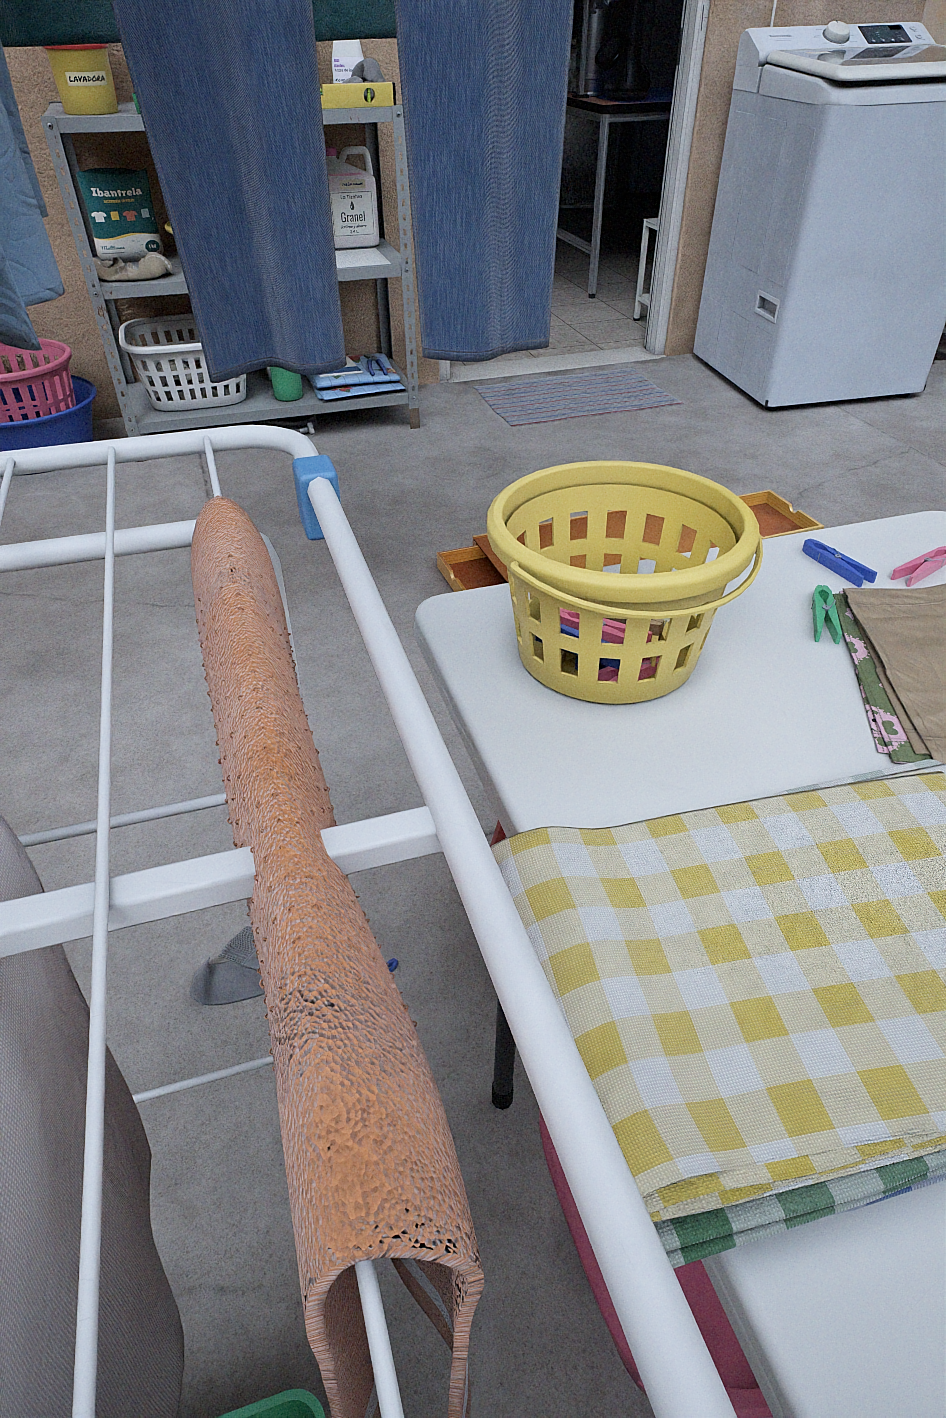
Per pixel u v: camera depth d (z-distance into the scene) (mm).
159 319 2901
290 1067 230
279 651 396
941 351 3573
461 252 928
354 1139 211
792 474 2687
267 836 290
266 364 1000
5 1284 244
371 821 310
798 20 2992
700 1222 352
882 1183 363
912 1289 350
